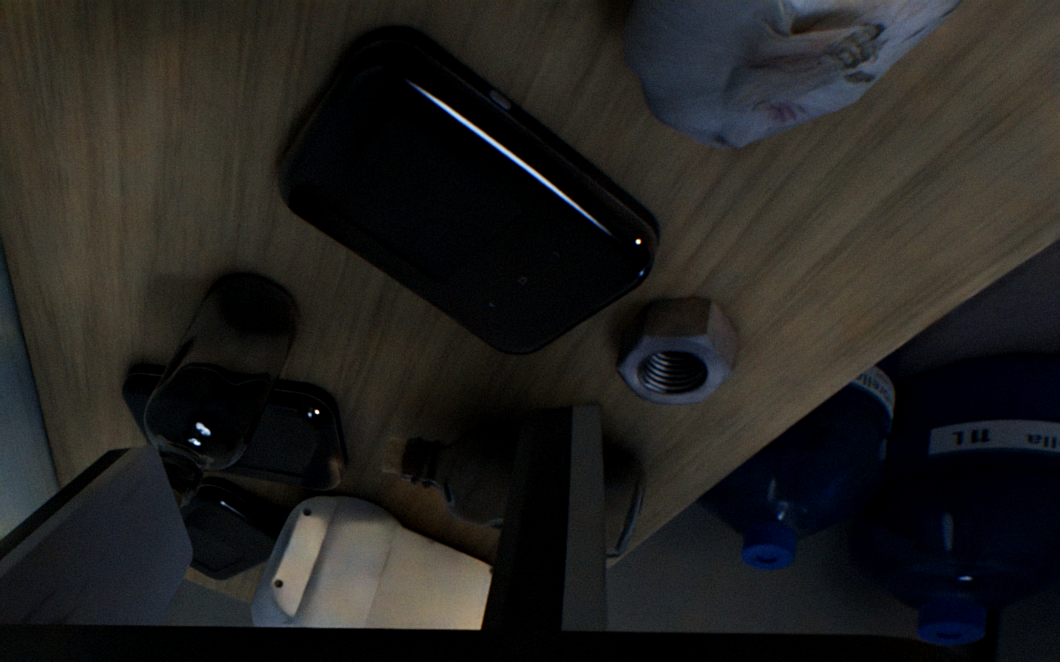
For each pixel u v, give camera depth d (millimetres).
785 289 205
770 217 190
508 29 178
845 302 201
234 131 238
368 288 276
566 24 172
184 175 262
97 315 356
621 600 1096
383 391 324
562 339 258
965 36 150
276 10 196
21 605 90
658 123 182
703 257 208
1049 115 156
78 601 100
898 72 157
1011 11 146
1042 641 968
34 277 348
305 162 221
